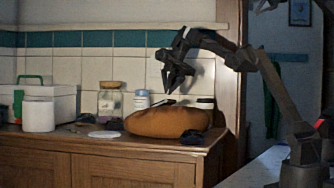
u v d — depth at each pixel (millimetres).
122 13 1709
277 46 4519
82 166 1346
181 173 1266
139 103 1596
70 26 1745
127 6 1702
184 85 1653
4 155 1421
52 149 1370
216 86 1616
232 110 1607
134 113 1399
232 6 1584
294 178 1039
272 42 4529
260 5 1413
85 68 1751
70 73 1770
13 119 1549
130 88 1708
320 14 4382
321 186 1031
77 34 1752
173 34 1652
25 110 1397
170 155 1272
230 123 1611
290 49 4486
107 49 1723
